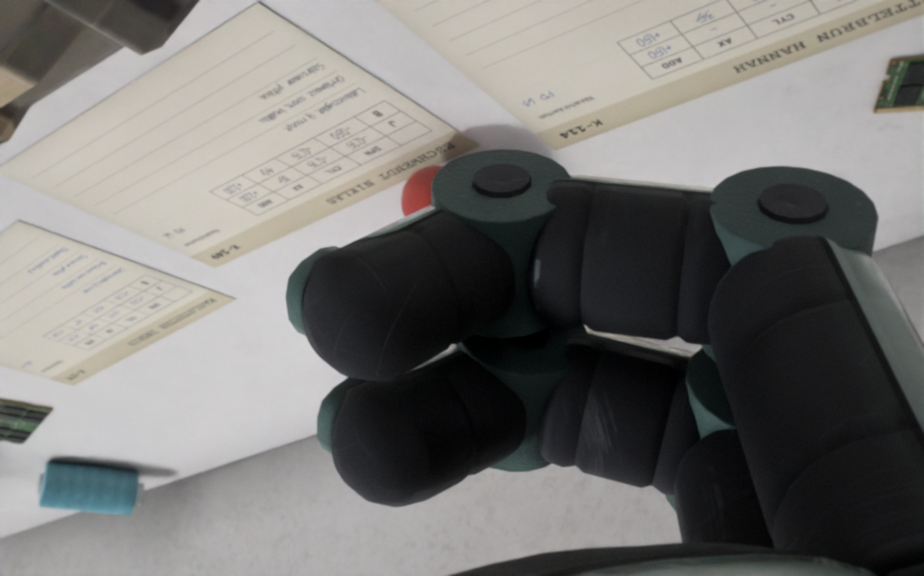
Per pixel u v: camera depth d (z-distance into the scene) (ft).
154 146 1.419
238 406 2.197
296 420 2.266
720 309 0.310
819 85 1.322
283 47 1.253
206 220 1.578
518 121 1.381
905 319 0.288
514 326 0.346
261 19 1.212
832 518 0.238
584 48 1.258
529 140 1.416
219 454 2.442
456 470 0.339
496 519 1.968
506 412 0.345
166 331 1.893
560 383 0.348
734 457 0.322
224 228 1.598
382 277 0.312
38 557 2.876
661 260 0.321
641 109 1.358
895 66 1.283
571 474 1.897
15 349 1.953
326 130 1.392
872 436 0.249
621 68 1.289
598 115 1.368
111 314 1.836
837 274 0.293
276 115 1.364
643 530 1.773
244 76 1.298
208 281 1.742
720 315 0.309
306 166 1.461
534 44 1.251
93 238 1.624
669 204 0.327
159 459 2.468
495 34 1.236
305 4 1.195
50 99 1.337
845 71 1.299
